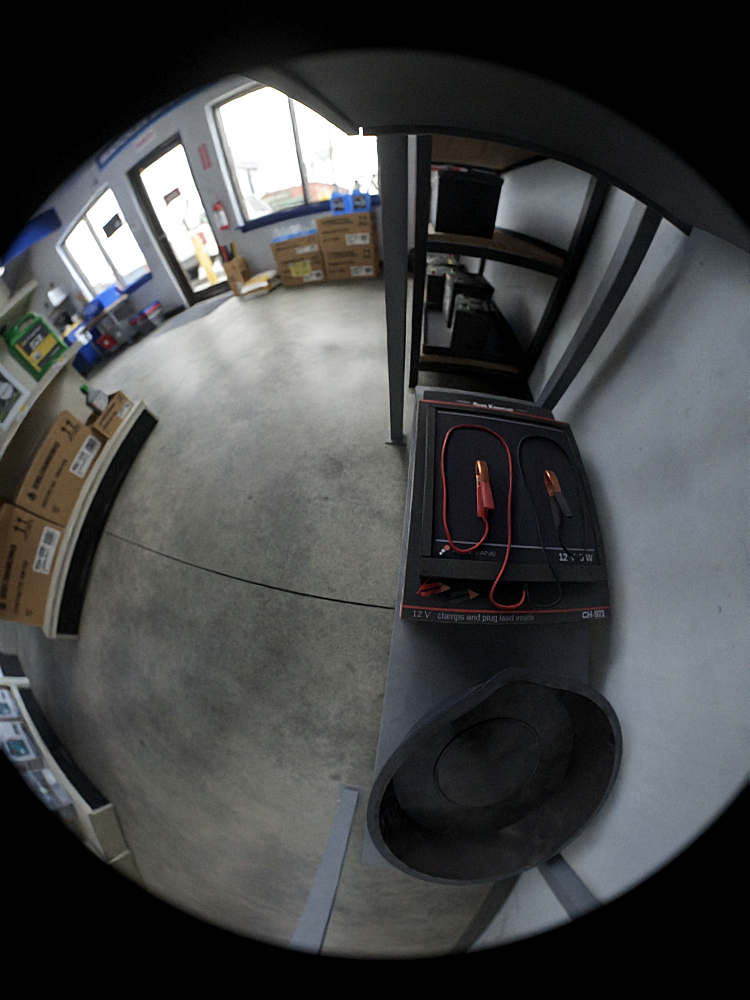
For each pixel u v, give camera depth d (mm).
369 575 570
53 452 391
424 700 291
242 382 948
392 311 362
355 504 652
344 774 353
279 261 1417
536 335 564
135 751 283
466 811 188
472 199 287
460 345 716
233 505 666
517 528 328
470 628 335
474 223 348
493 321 887
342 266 1508
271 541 613
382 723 276
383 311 1201
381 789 165
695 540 167
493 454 385
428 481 362
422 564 310
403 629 340
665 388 209
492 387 853
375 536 612
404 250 254
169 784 256
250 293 1623
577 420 468
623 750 155
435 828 173
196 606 532
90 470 586
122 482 736
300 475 700
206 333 1358
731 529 111
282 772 346
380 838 126
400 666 316
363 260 1455
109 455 637
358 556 591
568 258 319
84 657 398
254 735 388
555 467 372
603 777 131
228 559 593
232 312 1510
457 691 294
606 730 171
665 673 158
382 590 553
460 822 176
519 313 725
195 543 614
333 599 552
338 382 886
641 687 188
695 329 120
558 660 297
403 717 280
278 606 539
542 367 615
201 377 1028
